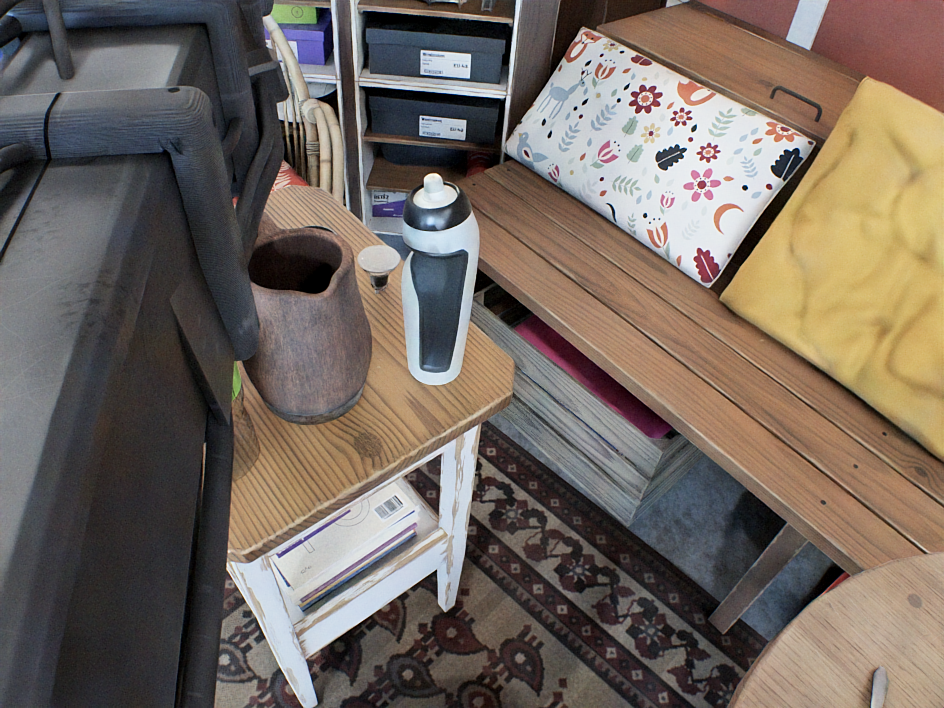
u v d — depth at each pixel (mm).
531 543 1369
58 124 104
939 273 969
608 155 1344
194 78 138
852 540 928
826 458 1023
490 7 1516
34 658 57
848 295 1056
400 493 1029
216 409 126
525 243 1341
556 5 1475
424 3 1555
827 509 961
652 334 1185
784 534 1018
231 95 163
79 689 63
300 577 930
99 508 73
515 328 1523
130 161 107
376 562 1043
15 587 60
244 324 140
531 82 1612
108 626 72
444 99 1719
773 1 1480
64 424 73
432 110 1722
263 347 620
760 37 1484
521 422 1536
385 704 1145
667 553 1374
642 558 1358
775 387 1117
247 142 173
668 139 1274
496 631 1244
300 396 653
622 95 1338
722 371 1135
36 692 56
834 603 532
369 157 1904
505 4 1579
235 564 696
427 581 1303
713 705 1167
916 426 1006
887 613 527
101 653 70
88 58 136
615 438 1298
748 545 1394
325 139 1293
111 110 105
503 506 1424
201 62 145
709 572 1349
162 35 145
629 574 1334
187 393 113
